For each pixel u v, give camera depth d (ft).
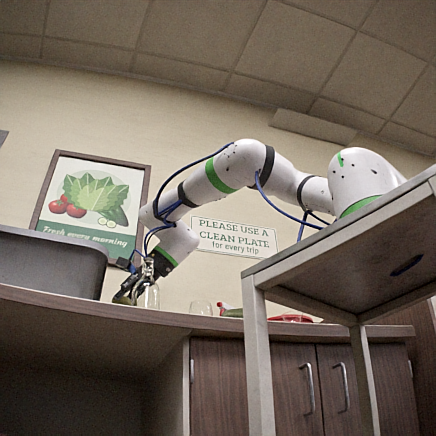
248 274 2.135
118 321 2.710
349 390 2.917
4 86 6.941
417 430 2.779
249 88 8.665
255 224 6.581
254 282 2.079
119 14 7.045
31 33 7.164
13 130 6.294
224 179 3.659
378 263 2.086
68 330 2.897
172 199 4.176
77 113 7.024
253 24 7.375
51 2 6.635
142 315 2.755
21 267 2.896
